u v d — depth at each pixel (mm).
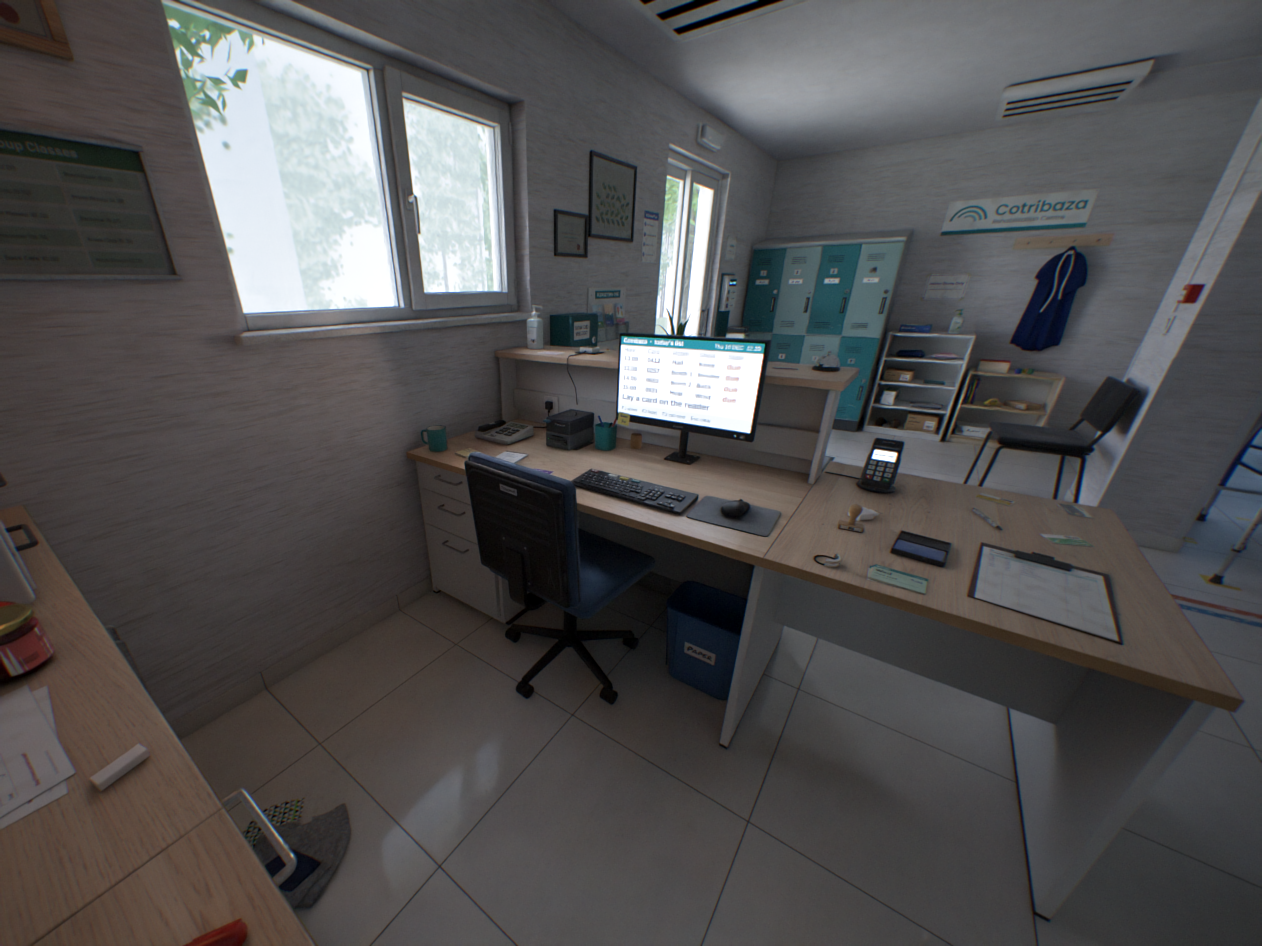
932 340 4455
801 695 1723
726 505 1392
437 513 2066
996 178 3889
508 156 2161
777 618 1686
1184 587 2291
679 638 1704
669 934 1095
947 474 3670
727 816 1335
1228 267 2186
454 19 1737
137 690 605
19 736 542
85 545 1282
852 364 4519
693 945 1076
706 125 3286
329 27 1484
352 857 1252
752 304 4870
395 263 1897
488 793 1406
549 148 2264
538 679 1811
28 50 1011
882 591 1055
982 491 1546
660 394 1763
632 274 3119
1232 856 1226
